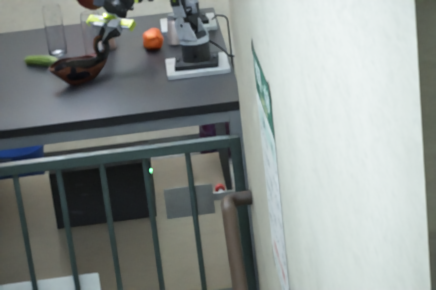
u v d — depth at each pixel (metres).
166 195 3.059
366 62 0.959
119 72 4.139
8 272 4.180
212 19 4.620
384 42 0.868
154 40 4.312
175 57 4.118
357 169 1.084
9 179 5.043
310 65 1.347
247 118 2.691
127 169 4.435
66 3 5.619
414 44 0.763
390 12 0.831
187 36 4.017
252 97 2.426
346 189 1.175
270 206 2.280
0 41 4.731
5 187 4.960
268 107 2.022
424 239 0.811
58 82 4.103
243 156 3.774
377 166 0.970
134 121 3.700
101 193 4.458
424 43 0.756
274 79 1.847
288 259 2.019
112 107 3.775
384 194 0.953
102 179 3.013
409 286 0.892
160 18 4.805
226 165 5.066
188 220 4.438
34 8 5.616
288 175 1.813
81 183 4.440
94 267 4.144
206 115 3.722
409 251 0.874
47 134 3.703
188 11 4.047
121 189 4.459
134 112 3.704
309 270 1.667
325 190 1.354
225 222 2.812
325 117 1.270
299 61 1.457
